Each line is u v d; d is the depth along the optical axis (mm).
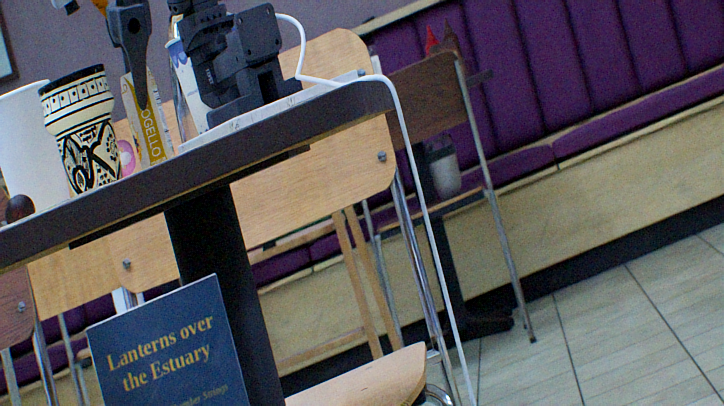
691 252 7397
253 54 2123
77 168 2258
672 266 7226
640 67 8247
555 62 8279
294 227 2953
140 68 2312
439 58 6754
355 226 5768
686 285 6593
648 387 5061
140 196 1806
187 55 2213
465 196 6807
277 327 7971
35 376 8015
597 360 5823
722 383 4714
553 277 7956
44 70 8578
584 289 7640
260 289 7944
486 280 7913
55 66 8574
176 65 2282
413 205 7891
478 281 7915
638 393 5036
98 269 3913
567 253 7890
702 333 5527
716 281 6398
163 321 1431
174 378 1432
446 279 7534
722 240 7366
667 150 7851
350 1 8487
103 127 2264
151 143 2340
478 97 8305
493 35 8312
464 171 8362
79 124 2252
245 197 2964
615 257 7938
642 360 5499
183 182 1803
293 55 2972
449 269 7536
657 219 7863
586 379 5574
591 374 5623
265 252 5486
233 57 2139
